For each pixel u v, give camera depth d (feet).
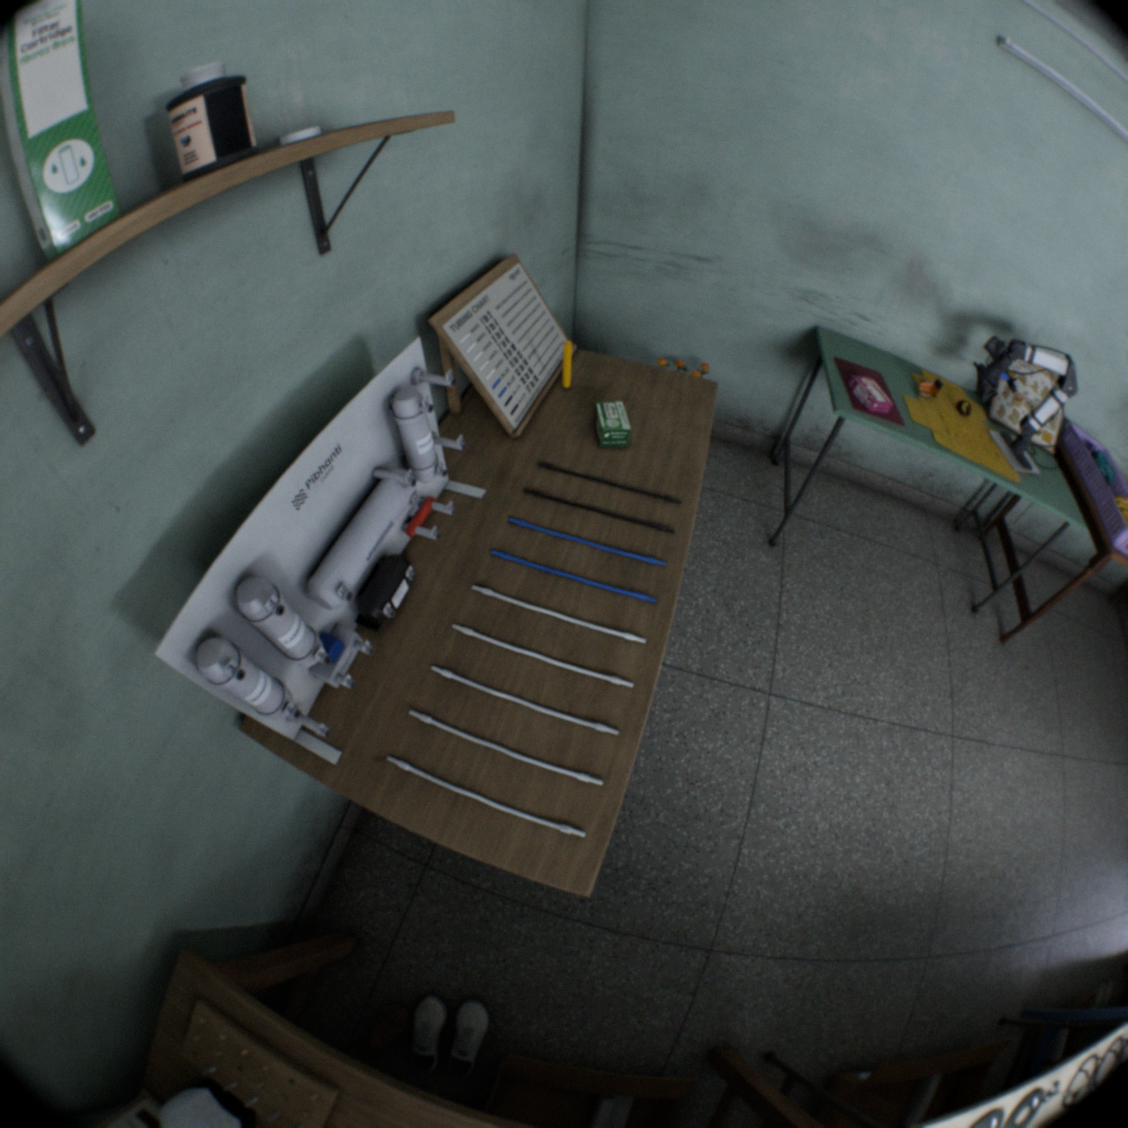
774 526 6.410
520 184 3.555
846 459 6.837
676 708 4.858
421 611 2.692
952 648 5.178
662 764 4.490
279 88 1.108
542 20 2.407
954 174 2.912
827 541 6.275
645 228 5.214
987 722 4.458
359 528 2.143
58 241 0.522
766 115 3.463
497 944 3.353
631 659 2.547
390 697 2.371
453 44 1.819
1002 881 3.080
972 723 4.483
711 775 4.404
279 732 2.030
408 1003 2.876
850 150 3.377
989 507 6.109
